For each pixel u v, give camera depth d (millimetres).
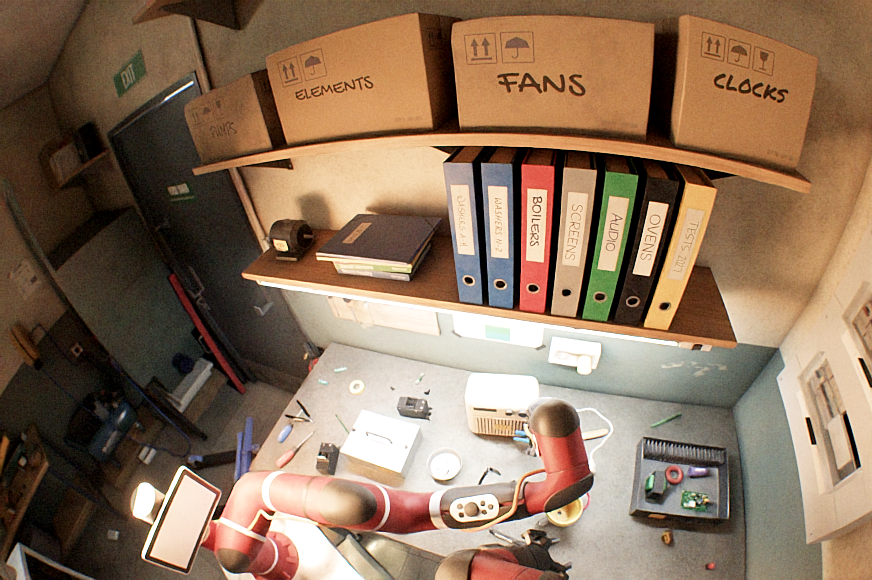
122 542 1318
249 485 716
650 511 767
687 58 305
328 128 545
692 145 379
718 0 347
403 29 397
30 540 702
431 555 1471
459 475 1009
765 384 818
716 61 290
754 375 878
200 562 1354
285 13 598
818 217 508
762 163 348
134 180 1283
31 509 900
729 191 587
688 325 596
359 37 419
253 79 506
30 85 714
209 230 1337
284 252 954
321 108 520
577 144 432
